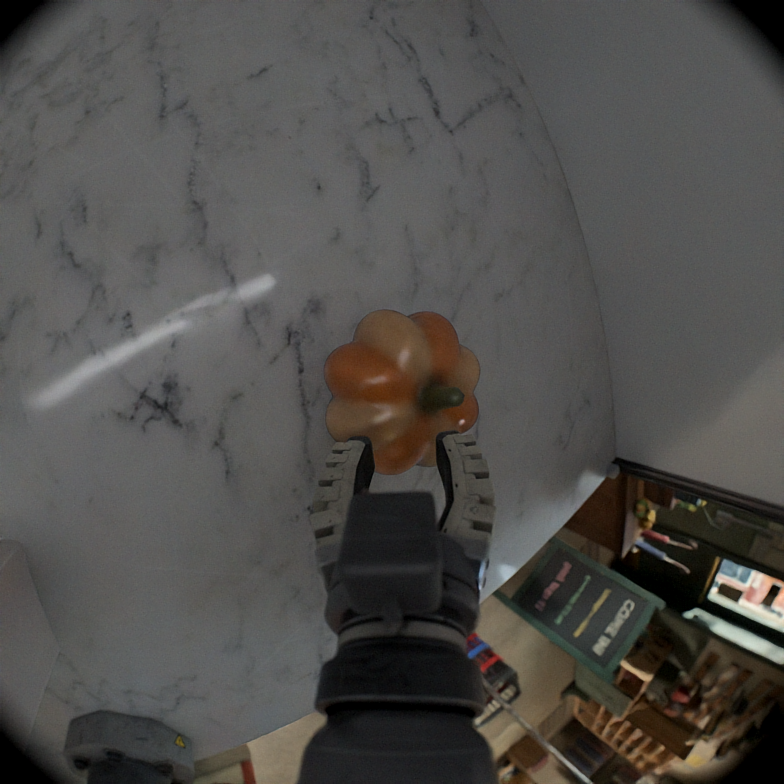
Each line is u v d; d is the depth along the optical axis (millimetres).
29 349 155
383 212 264
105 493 192
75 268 165
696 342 313
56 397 169
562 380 399
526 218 340
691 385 339
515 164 325
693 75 159
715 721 1178
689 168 225
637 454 465
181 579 223
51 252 153
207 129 189
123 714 189
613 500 1377
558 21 227
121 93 149
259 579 255
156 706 210
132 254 184
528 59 295
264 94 202
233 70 185
